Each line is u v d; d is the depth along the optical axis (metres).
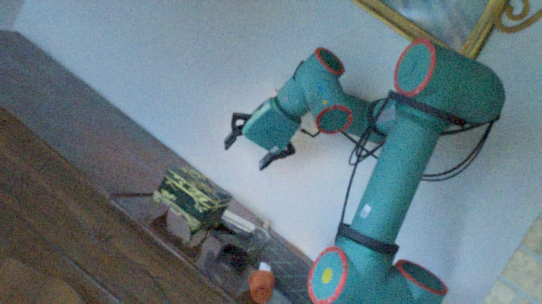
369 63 3.586
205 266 3.254
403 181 3.037
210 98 3.790
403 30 3.521
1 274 3.513
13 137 3.525
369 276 3.041
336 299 3.028
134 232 3.364
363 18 3.594
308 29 3.662
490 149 3.446
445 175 3.497
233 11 3.759
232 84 3.760
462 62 3.035
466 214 3.473
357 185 3.601
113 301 3.367
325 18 3.640
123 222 3.378
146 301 3.354
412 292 3.104
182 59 3.828
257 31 3.727
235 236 3.490
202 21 3.800
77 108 3.725
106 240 3.394
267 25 3.714
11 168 3.528
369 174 3.587
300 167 3.672
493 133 3.443
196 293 3.294
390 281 3.079
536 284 2.850
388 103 3.353
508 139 3.426
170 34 3.844
